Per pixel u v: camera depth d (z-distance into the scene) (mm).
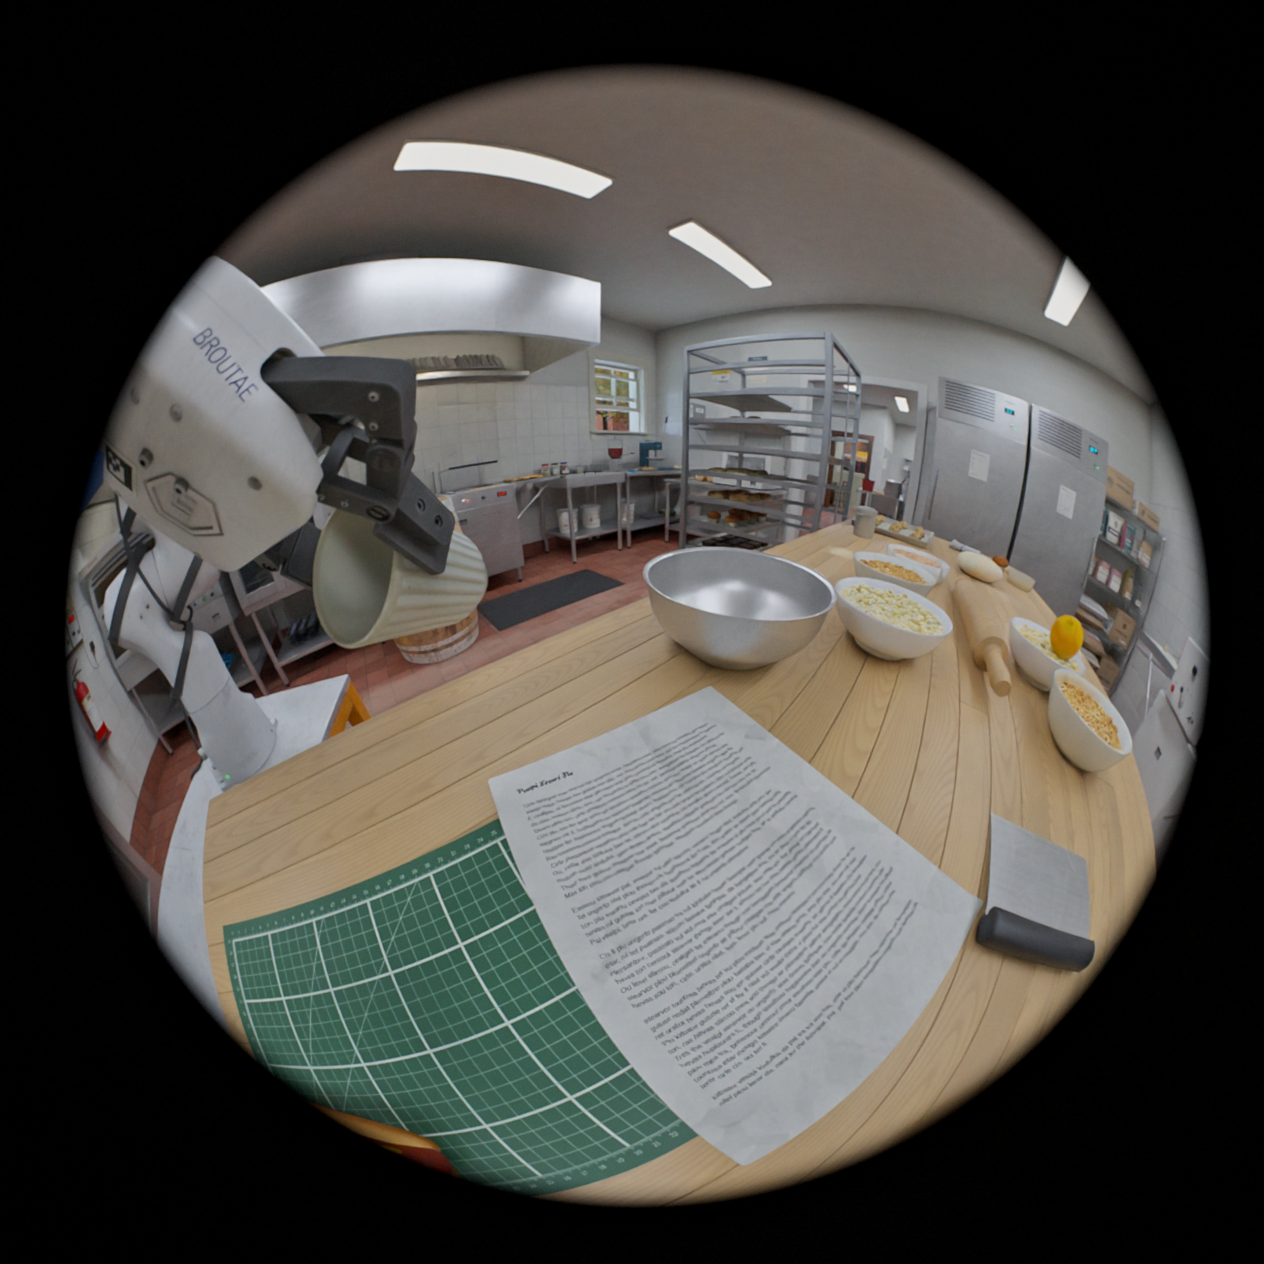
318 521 1395
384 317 959
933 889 116
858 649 357
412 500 100
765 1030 74
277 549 97
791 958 108
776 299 2138
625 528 3777
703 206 909
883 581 394
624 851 173
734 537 1769
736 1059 62
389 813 177
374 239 605
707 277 1918
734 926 129
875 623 298
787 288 1862
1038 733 190
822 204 612
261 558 89
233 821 116
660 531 4675
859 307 1752
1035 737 188
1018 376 973
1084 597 1032
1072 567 951
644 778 221
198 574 187
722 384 3256
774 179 516
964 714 242
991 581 616
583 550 3862
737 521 1484
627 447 4061
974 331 1069
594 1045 73
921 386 1779
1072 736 133
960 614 418
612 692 303
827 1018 72
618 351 3299
